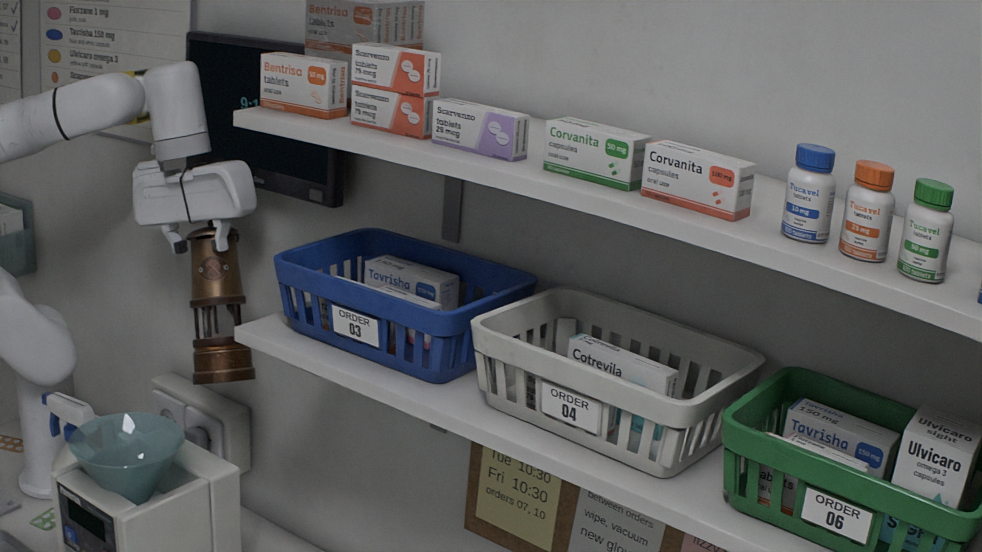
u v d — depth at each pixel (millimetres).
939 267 798
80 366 2083
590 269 1267
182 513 1489
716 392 1011
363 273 1404
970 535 837
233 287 1561
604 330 1215
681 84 1105
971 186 927
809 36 986
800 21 987
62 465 1658
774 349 1141
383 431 1588
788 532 971
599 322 1218
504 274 1286
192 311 1791
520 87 1242
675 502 1012
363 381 1218
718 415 1065
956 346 993
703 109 1098
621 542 1352
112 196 1839
